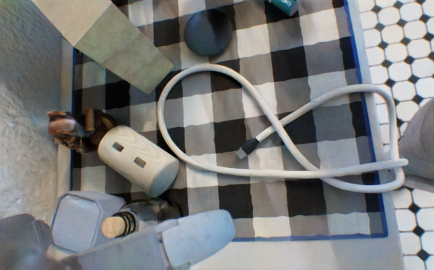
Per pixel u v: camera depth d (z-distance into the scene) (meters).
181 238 0.149
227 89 0.318
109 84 0.360
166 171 0.286
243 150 0.292
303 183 0.281
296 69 0.301
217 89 0.321
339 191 0.272
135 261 0.135
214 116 0.317
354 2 0.297
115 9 0.230
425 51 0.842
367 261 0.257
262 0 0.324
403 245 0.778
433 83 0.823
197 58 0.334
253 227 0.287
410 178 0.483
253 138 0.292
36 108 0.346
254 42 0.318
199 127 0.319
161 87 0.340
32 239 0.143
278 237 0.279
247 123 0.306
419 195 0.787
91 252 0.132
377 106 0.851
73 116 0.297
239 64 0.319
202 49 0.323
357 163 0.271
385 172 0.265
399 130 0.826
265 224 0.284
